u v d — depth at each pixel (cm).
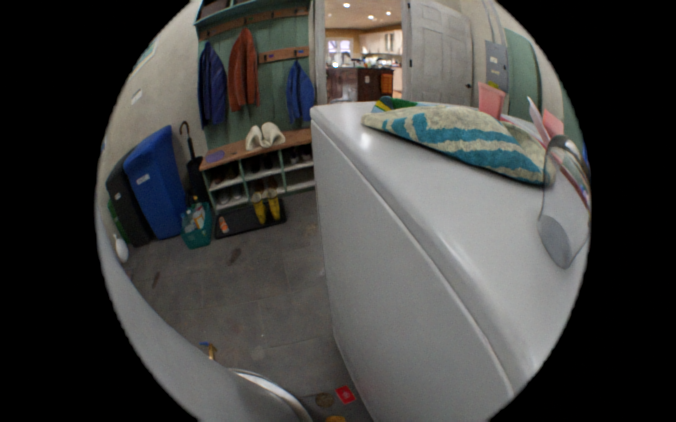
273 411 39.0
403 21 162.9
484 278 9.4
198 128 152.9
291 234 154.1
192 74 120.4
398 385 22.5
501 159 16.9
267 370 79.1
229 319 99.4
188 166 147.9
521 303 7.5
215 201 169.1
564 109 58.9
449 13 139.2
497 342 7.2
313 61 161.0
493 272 9.6
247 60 126.6
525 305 7.3
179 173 165.1
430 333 14.1
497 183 16.9
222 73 131.7
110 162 91.4
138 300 16.2
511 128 21.7
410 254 15.6
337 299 53.2
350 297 38.1
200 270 124.0
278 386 69.6
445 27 154.0
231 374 40.1
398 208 16.1
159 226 132.5
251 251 140.8
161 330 18.7
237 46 122.6
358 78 333.9
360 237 25.8
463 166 19.2
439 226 12.8
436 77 195.6
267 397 47.2
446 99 212.1
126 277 15.9
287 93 158.4
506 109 172.6
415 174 17.6
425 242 13.5
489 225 12.6
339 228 34.5
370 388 42.3
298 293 117.3
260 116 171.8
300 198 187.3
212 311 101.3
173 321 87.1
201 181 160.7
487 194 15.5
